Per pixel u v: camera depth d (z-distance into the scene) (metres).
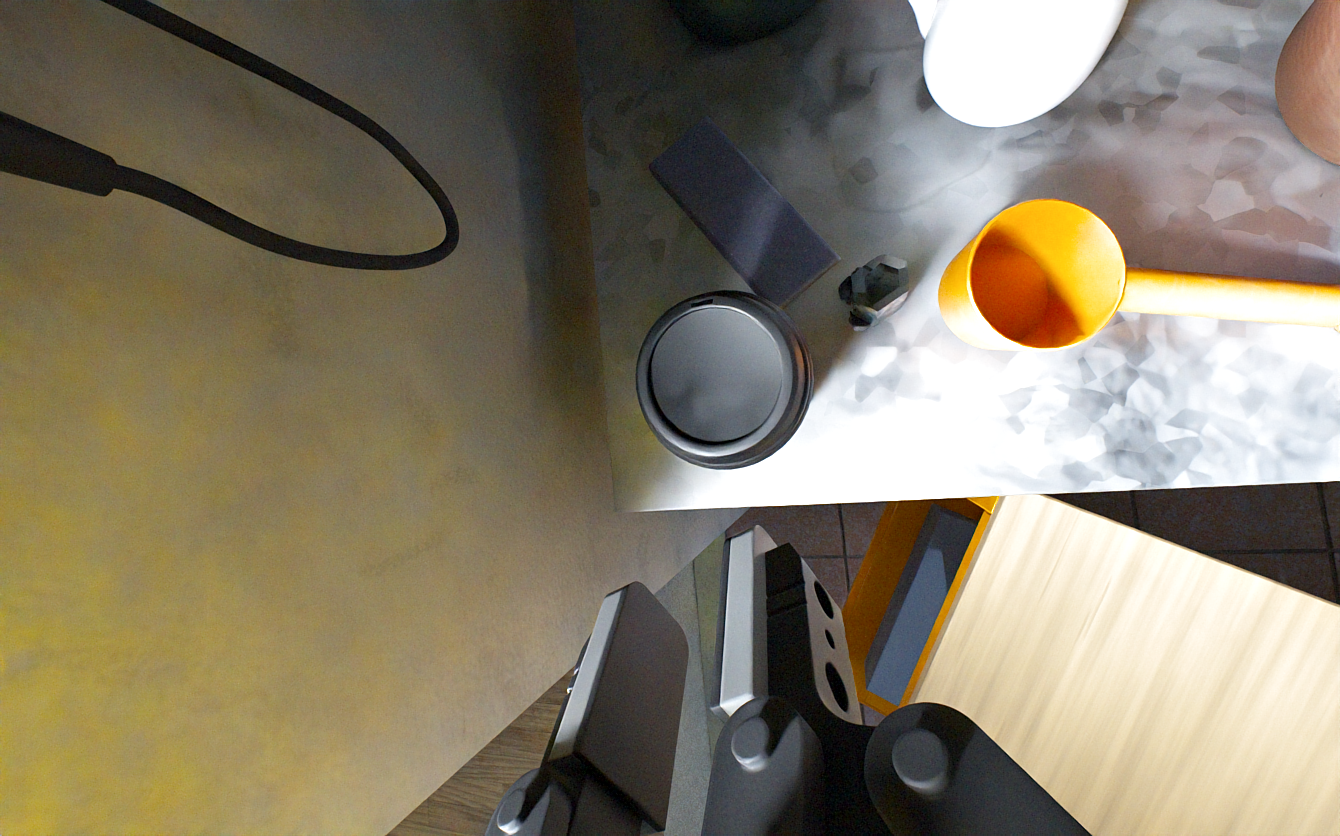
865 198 0.267
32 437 0.130
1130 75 0.232
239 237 0.145
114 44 0.153
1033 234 0.225
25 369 0.130
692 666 1.170
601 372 0.441
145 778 0.143
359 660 0.206
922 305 0.257
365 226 0.230
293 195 0.200
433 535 0.248
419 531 0.241
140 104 0.158
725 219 0.282
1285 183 0.214
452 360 0.273
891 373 0.260
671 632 0.112
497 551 0.291
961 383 0.250
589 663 0.094
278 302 0.191
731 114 0.291
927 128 0.258
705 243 0.294
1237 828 0.316
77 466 0.137
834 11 0.274
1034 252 0.234
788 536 1.112
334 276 0.213
